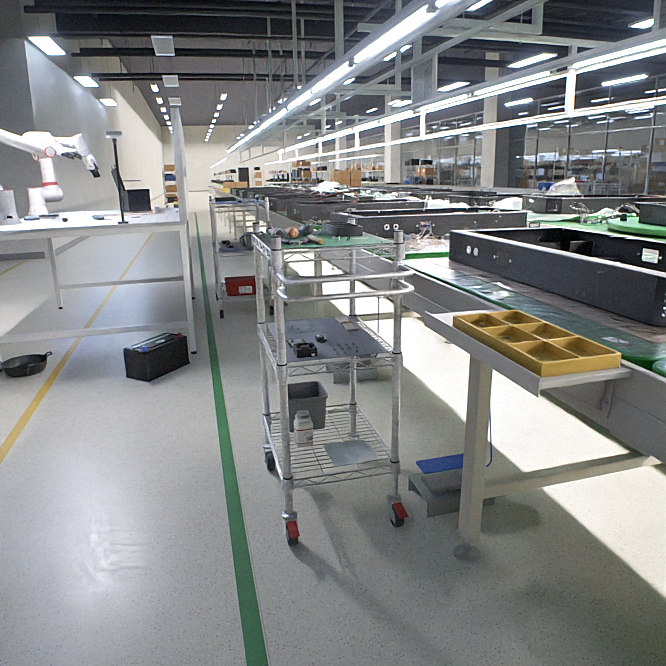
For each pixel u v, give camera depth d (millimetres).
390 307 4530
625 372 824
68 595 1427
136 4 8090
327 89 4194
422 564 1537
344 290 5226
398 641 1275
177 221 3178
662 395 773
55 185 4128
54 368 3211
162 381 2979
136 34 8750
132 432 2380
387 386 2852
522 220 2638
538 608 1359
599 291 1139
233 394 2785
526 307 1185
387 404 2629
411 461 2102
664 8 1476
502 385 2830
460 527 1556
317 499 1866
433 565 1531
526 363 837
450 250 1810
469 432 1454
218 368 3166
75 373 3122
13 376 3061
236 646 1268
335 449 1748
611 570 1480
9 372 3043
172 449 2226
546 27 9809
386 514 1774
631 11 7649
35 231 2998
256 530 1704
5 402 2718
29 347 3631
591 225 2971
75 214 4189
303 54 9943
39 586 1458
